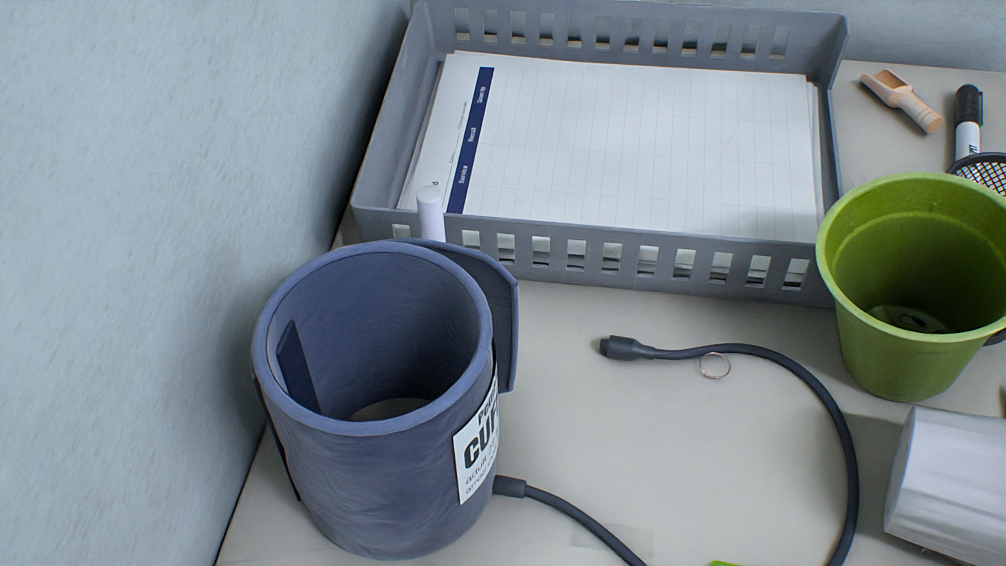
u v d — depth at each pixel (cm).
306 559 56.2
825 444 60.1
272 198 59.9
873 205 59.0
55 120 36.7
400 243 52.6
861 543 55.9
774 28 79.4
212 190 51.2
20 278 35.5
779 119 76.9
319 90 66.6
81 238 39.3
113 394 43.1
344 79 72.0
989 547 50.1
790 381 63.2
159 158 45.1
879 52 85.7
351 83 73.9
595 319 66.9
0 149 33.6
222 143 51.8
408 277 53.8
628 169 74.2
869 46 85.4
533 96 79.8
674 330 66.1
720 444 60.3
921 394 60.1
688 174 73.6
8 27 33.3
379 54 80.9
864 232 60.0
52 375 38.2
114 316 42.5
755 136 75.9
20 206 35.1
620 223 70.8
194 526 53.4
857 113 79.8
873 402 62.0
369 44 77.7
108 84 40.1
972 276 59.6
